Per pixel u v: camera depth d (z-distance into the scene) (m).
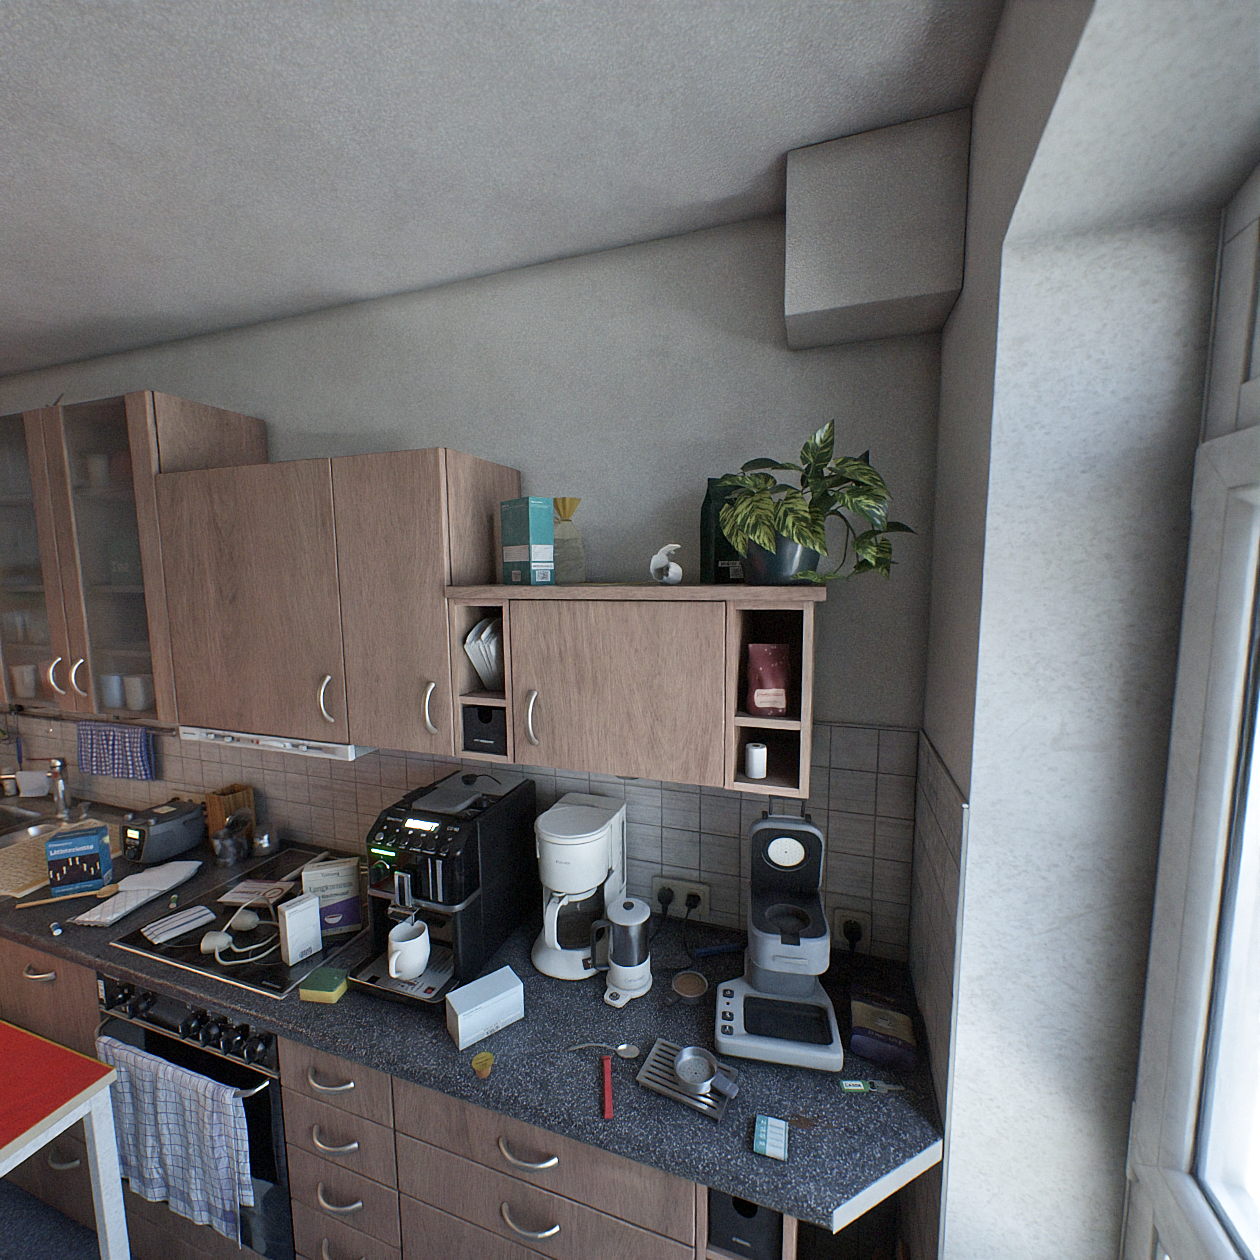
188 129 0.982
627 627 1.088
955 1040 0.887
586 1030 1.125
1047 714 0.798
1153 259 0.708
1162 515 0.732
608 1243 0.963
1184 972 0.682
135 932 1.441
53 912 1.537
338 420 1.684
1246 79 0.555
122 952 1.371
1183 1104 0.690
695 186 1.140
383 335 1.600
